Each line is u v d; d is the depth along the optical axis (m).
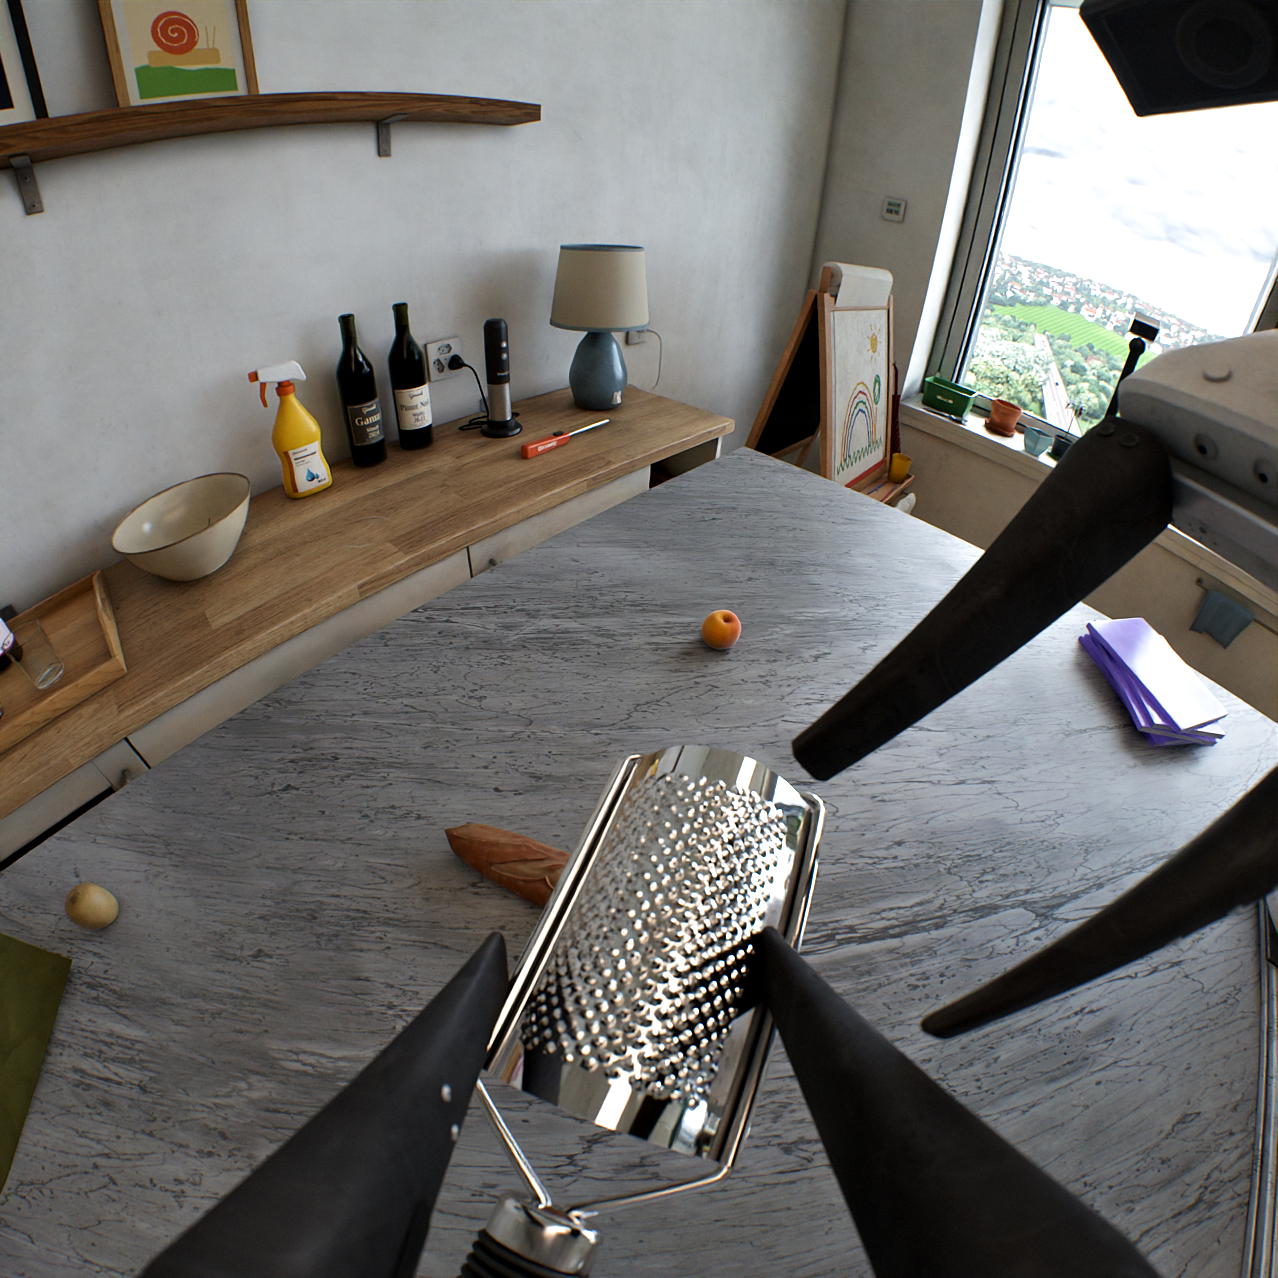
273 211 0.675
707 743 0.581
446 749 0.555
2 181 0.351
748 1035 0.107
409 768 0.534
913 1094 0.056
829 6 1.186
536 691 0.622
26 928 0.329
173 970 0.346
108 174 0.452
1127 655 0.662
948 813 0.521
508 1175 0.281
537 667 0.650
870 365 1.613
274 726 0.555
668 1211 0.268
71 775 0.491
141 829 0.437
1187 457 0.084
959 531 2.159
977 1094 0.317
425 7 0.601
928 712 0.113
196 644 0.625
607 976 0.106
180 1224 0.206
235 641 0.634
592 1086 0.088
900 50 1.241
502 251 1.055
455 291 1.033
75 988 0.307
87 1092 0.250
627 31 0.878
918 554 0.900
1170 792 0.531
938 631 0.102
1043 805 0.526
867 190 1.656
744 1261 0.241
